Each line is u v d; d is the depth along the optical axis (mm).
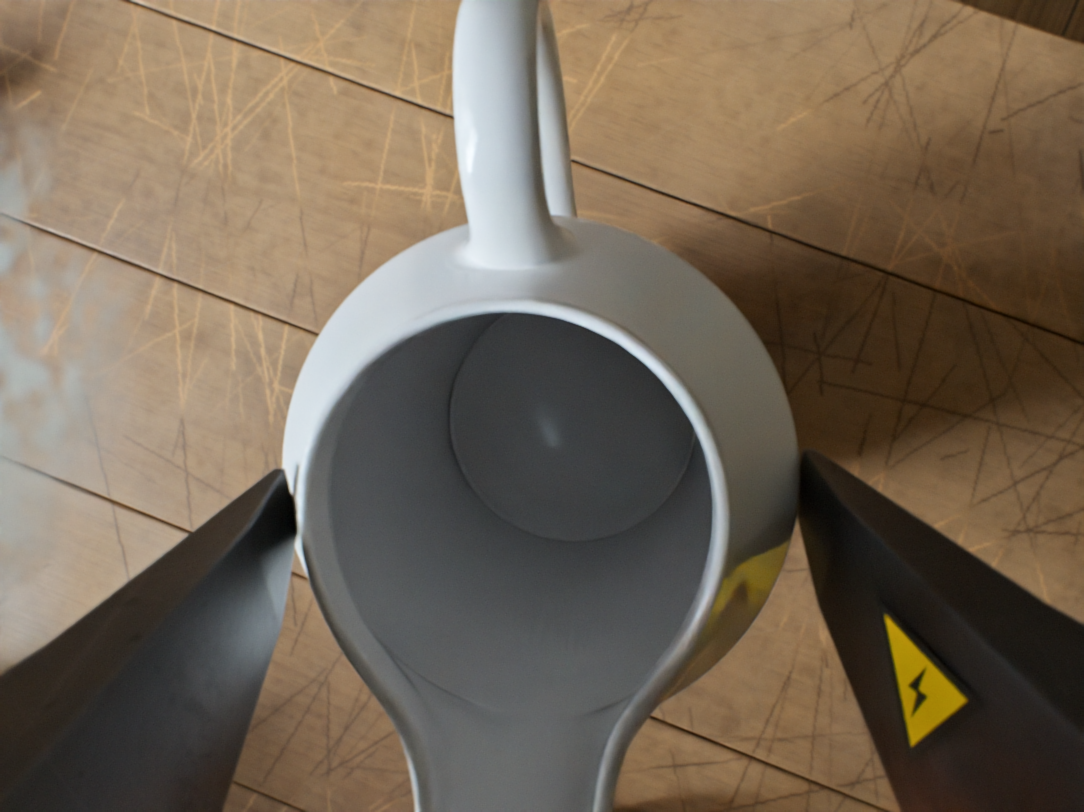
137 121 200
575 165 191
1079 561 188
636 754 203
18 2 200
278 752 213
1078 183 180
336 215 198
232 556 92
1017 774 71
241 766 215
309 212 198
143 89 199
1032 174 181
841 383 189
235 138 198
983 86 180
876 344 188
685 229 190
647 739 203
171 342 205
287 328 202
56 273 206
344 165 196
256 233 200
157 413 207
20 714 68
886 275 186
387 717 209
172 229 202
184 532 210
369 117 194
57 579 215
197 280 203
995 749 74
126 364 207
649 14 186
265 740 213
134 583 86
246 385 204
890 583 88
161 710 80
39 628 217
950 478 189
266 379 203
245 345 203
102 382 208
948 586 81
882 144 183
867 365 188
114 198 203
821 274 187
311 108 196
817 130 184
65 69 201
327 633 209
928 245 184
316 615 208
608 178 190
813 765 199
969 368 186
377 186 196
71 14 199
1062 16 923
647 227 190
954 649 78
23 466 213
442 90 192
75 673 73
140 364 206
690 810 203
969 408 187
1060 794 66
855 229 186
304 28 194
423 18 191
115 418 209
